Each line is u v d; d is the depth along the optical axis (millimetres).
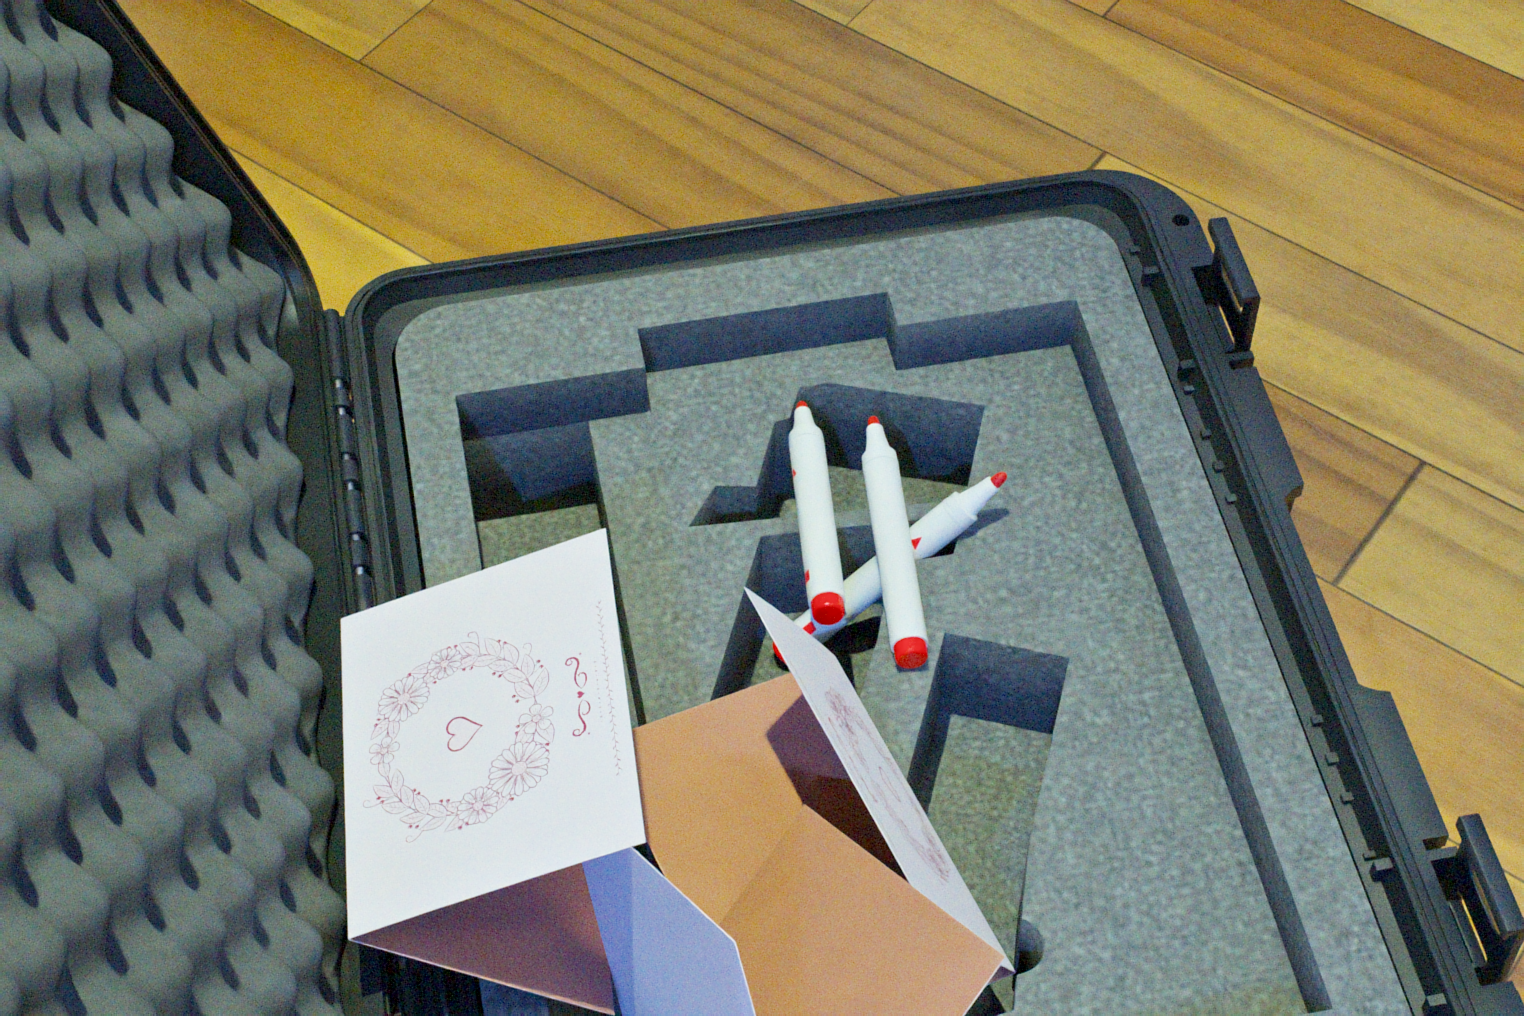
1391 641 1179
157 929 788
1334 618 1187
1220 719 1016
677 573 1089
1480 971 946
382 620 976
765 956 931
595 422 1141
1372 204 1354
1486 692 1161
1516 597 1194
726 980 815
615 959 936
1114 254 1162
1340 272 1324
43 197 890
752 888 962
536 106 1404
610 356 1125
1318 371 1281
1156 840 1007
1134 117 1396
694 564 1092
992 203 1180
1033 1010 961
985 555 1094
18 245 856
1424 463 1244
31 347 851
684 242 1161
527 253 1155
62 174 916
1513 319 1303
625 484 1119
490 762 909
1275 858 970
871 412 1166
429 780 913
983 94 1408
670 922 852
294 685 963
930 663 1060
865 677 1127
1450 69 1419
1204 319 1130
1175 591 1054
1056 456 1128
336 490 1062
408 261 1331
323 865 936
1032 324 1153
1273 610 1042
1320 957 940
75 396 856
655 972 891
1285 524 1059
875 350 1167
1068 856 1002
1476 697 1159
